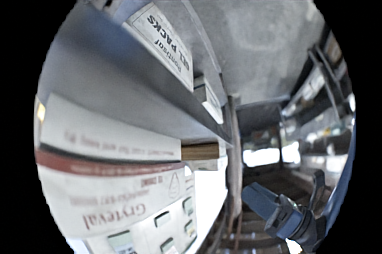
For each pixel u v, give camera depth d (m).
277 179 2.578
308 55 0.354
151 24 0.144
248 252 0.556
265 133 3.922
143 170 0.111
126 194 0.078
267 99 1.609
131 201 0.080
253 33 0.529
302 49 0.361
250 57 0.807
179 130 0.149
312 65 0.417
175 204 0.532
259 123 3.258
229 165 1.363
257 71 0.983
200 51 0.359
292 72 0.768
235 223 1.065
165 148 0.172
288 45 0.454
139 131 0.121
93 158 0.054
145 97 0.060
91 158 0.052
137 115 0.086
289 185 1.686
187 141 0.262
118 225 0.051
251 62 0.870
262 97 1.563
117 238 0.137
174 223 0.471
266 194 0.150
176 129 0.142
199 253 0.648
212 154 0.311
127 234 0.185
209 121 0.181
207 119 0.171
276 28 0.369
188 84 0.308
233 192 1.220
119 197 0.068
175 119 0.104
